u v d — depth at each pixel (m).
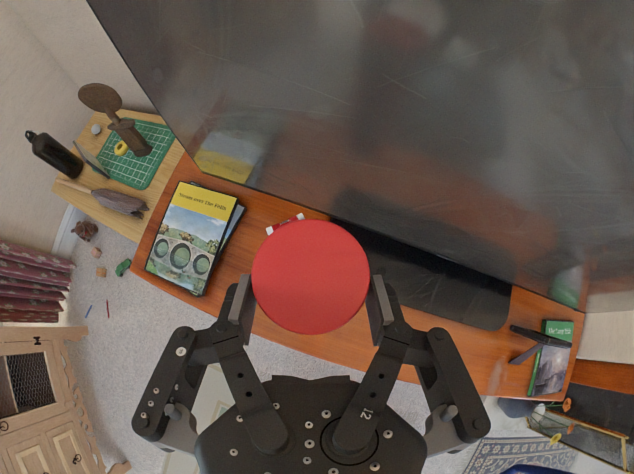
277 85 0.185
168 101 0.248
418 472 0.059
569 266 0.248
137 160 0.689
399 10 0.096
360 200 0.336
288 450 0.068
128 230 0.637
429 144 0.188
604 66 0.058
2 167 0.514
